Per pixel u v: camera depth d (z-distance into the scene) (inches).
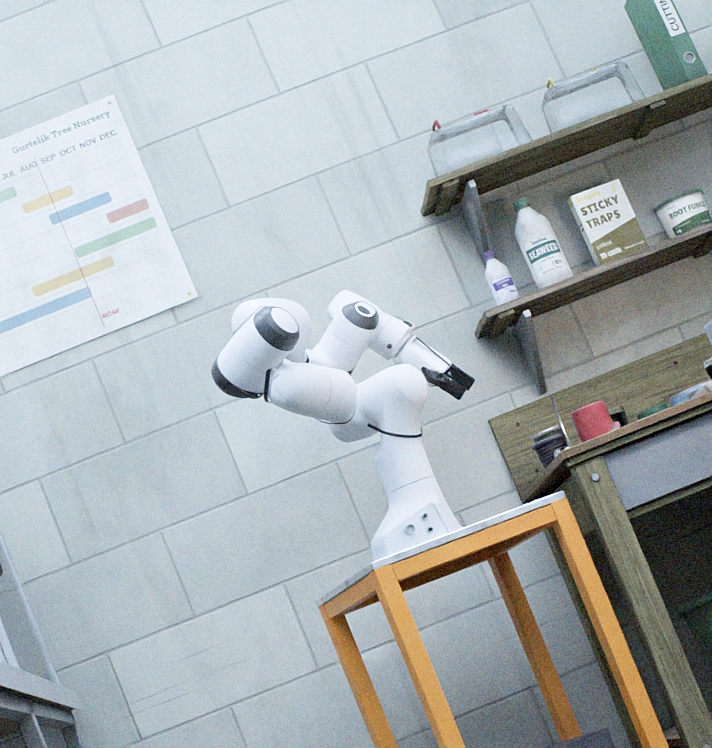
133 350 192.16
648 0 183.43
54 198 194.07
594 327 189.45
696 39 191.66
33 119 195.18
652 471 161.18
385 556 165.76
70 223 193.73
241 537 189.66
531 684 186.45
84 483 191.17
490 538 160.36
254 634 188.65
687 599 186.26
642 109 181.75
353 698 187.43
